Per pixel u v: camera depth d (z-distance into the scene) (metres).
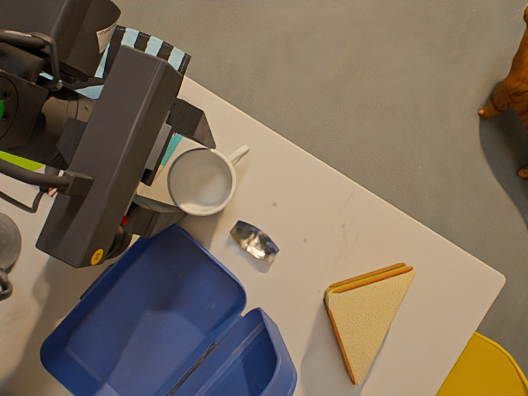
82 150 0.241
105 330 0.509
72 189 0.224
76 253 0.237
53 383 0.512
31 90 0.259
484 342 0.767
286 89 1.255
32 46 0.259
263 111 1.253
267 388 0.335
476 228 1.245
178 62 0.528
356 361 0.468
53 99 0.308
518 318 1.238
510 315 1.239
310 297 0.514
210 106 0.520
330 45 1.258
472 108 1.253
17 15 0.279
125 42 0.520
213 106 0.520
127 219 0.376
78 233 0.238
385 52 1.257
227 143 0.519
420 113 1.253
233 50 1.257
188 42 1.258
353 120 1.252
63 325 0.478
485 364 0.773
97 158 0.239
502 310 1.239
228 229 0.516
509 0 1.261
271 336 0.388
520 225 1.245
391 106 1.253
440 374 0.512
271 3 1.261
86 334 0.509
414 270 0.472
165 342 0.509
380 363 0.512
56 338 0.489
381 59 1.257
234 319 0.468
